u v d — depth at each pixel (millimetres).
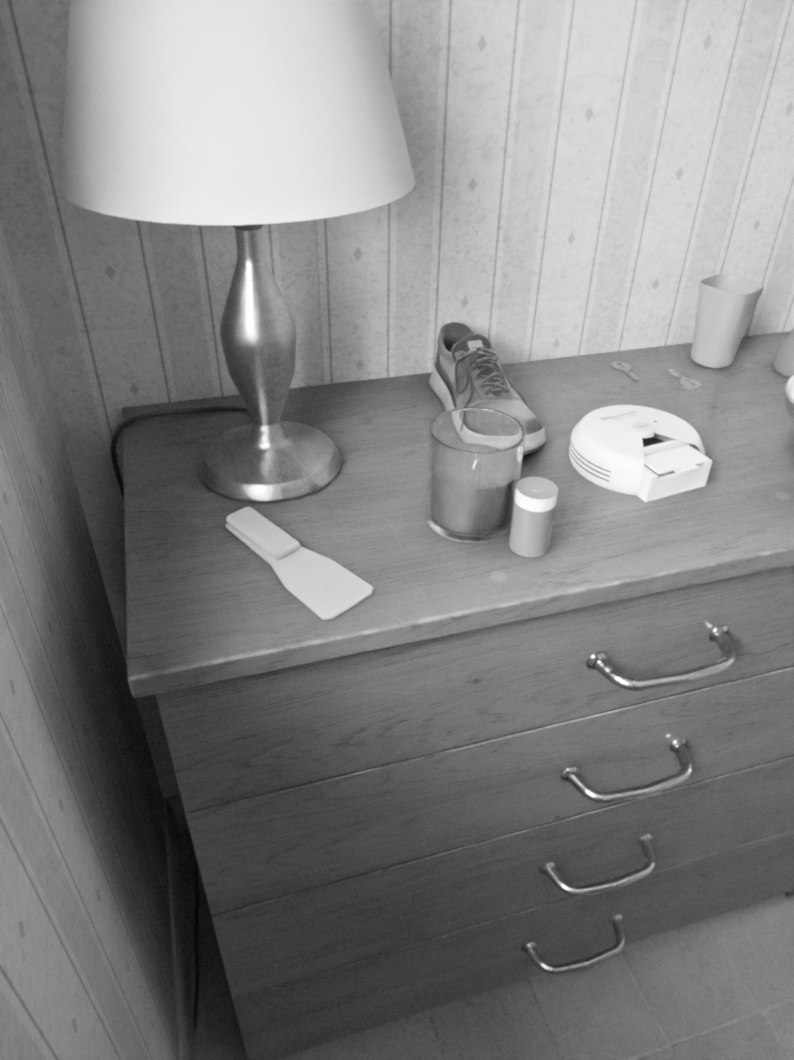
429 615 581
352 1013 962
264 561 631
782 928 1192
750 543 662
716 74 843
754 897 1136
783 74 865
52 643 639
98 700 811
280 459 714
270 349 651
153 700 1133
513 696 683
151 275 792
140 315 812
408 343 921
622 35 791
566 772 776
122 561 980
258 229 616
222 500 702
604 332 993
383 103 532
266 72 468
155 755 1202
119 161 490
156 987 879
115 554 971
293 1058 1039
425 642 608
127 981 718
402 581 613
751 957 1156
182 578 612
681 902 1066
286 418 832
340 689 611
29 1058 416
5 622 510
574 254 917
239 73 464
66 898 548
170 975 1008
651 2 781
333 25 483
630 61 808
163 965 961
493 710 686
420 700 648
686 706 776
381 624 572
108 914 683
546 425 828
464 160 817
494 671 655
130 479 728
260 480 698
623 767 809
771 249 995
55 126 695
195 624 569
